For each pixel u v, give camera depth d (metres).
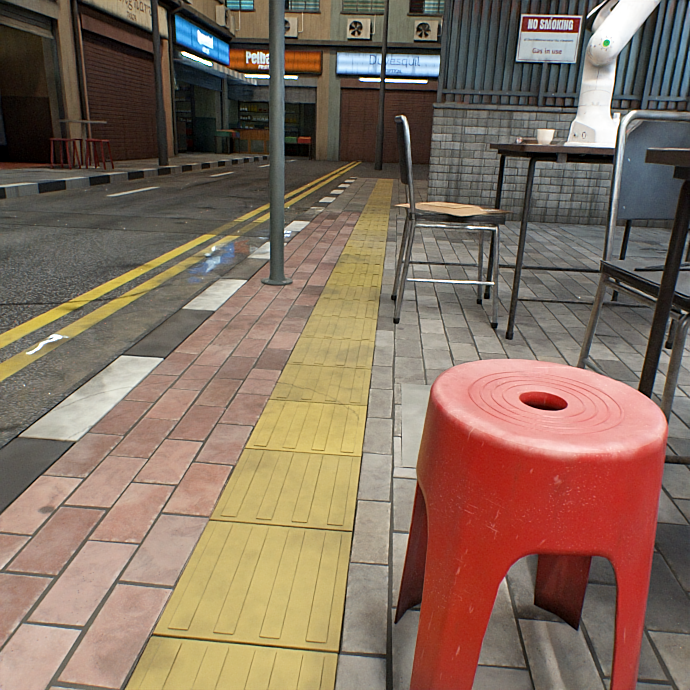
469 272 3.628
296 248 4.183
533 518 0.628
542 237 5.123
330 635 0.947
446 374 0.789
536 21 5.565
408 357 2.174
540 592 1.004
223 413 1.684
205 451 1.476
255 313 2.630
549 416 0.689
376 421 1.664
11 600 0.988
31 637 0.919
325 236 4.739
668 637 0.965
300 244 4.348
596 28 2.451
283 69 2.843
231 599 1.007
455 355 2.208
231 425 1.610
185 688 0.847
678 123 1.512
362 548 1.149
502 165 2.804
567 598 0.971
